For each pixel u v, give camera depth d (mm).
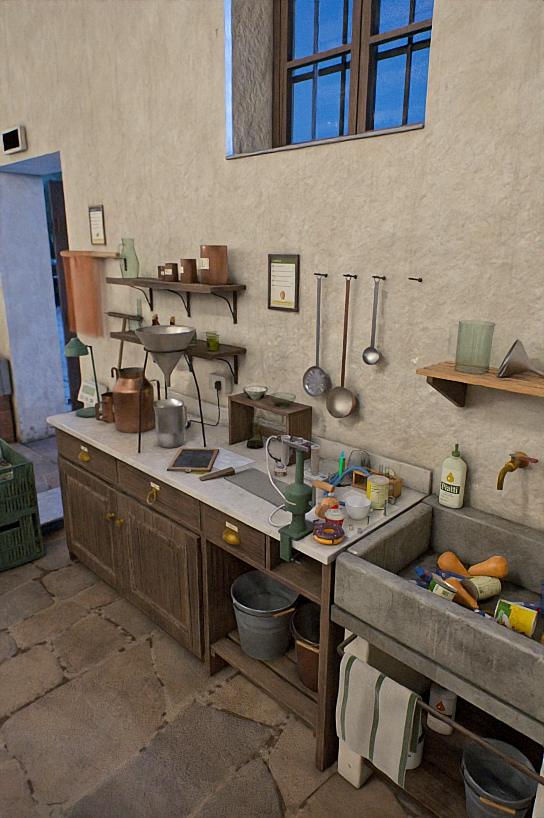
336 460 2307
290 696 2005
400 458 2104
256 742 2001
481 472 1878
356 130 2300
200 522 2114
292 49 2482
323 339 2258
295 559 1764
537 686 1240
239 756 1946
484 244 1720
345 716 1622
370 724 1567
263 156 2292
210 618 2228
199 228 2674
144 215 2977
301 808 1770
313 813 1751
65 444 2875
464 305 1805
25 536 3077
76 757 1936
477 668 1343
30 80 3577
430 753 1822
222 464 2285
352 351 2166
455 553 1910
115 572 2708
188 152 2623
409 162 1843
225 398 2792
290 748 1978
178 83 2577
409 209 1876
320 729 1846
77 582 2946
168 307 2988
